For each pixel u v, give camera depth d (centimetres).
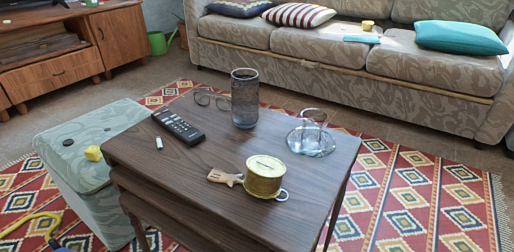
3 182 122.6
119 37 201.3
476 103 132.8
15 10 172.7
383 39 158.5
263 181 46.8
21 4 162.8
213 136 65.5
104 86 202.5
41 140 90.4
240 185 52.6
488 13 156.0
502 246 99.5
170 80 211.7
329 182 53.5
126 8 199.1
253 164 49.2
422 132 157.6
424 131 158.4
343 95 167.5
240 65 198.5
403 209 112.1
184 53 260.8
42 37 173.6
